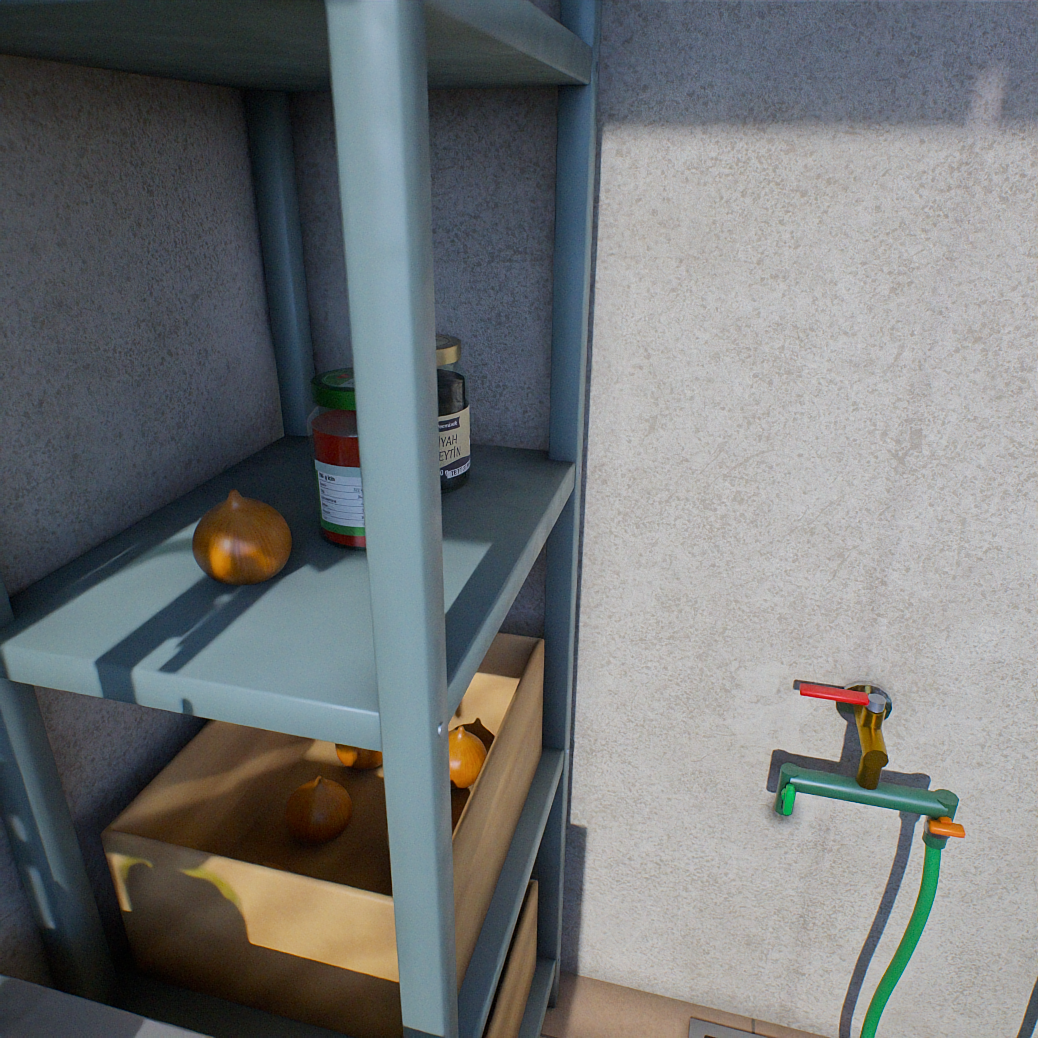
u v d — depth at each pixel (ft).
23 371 1.783
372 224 1.069
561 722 3.039
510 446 2.862
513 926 2.443
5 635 1.643
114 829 2.033
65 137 1.823
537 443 2.830
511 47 1.467
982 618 2.663
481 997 2.171
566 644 2.895
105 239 1.972
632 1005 3.716
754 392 2.567
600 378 2.679
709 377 2.585
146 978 2.217
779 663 2.922
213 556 1.745
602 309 2.589
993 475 2.478
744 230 2.390
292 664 1.555
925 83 2.137
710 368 2.573
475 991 2.187
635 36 2.267
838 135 2.234
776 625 2.866
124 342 2.072
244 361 2.600
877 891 3.207
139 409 2.153
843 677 2.878
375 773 2.923
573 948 3.791
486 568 1.925
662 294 2.522
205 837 2.434
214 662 1.559
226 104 2.368
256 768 2.684
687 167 2.363
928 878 2.729
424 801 1.465
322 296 2.823
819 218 2.326
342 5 0.973
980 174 2.184
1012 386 2.367
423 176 1.091
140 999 2.161
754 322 2.484
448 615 1.725
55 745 1.996
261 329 2.675
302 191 2.693
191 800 2.342
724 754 3.140
